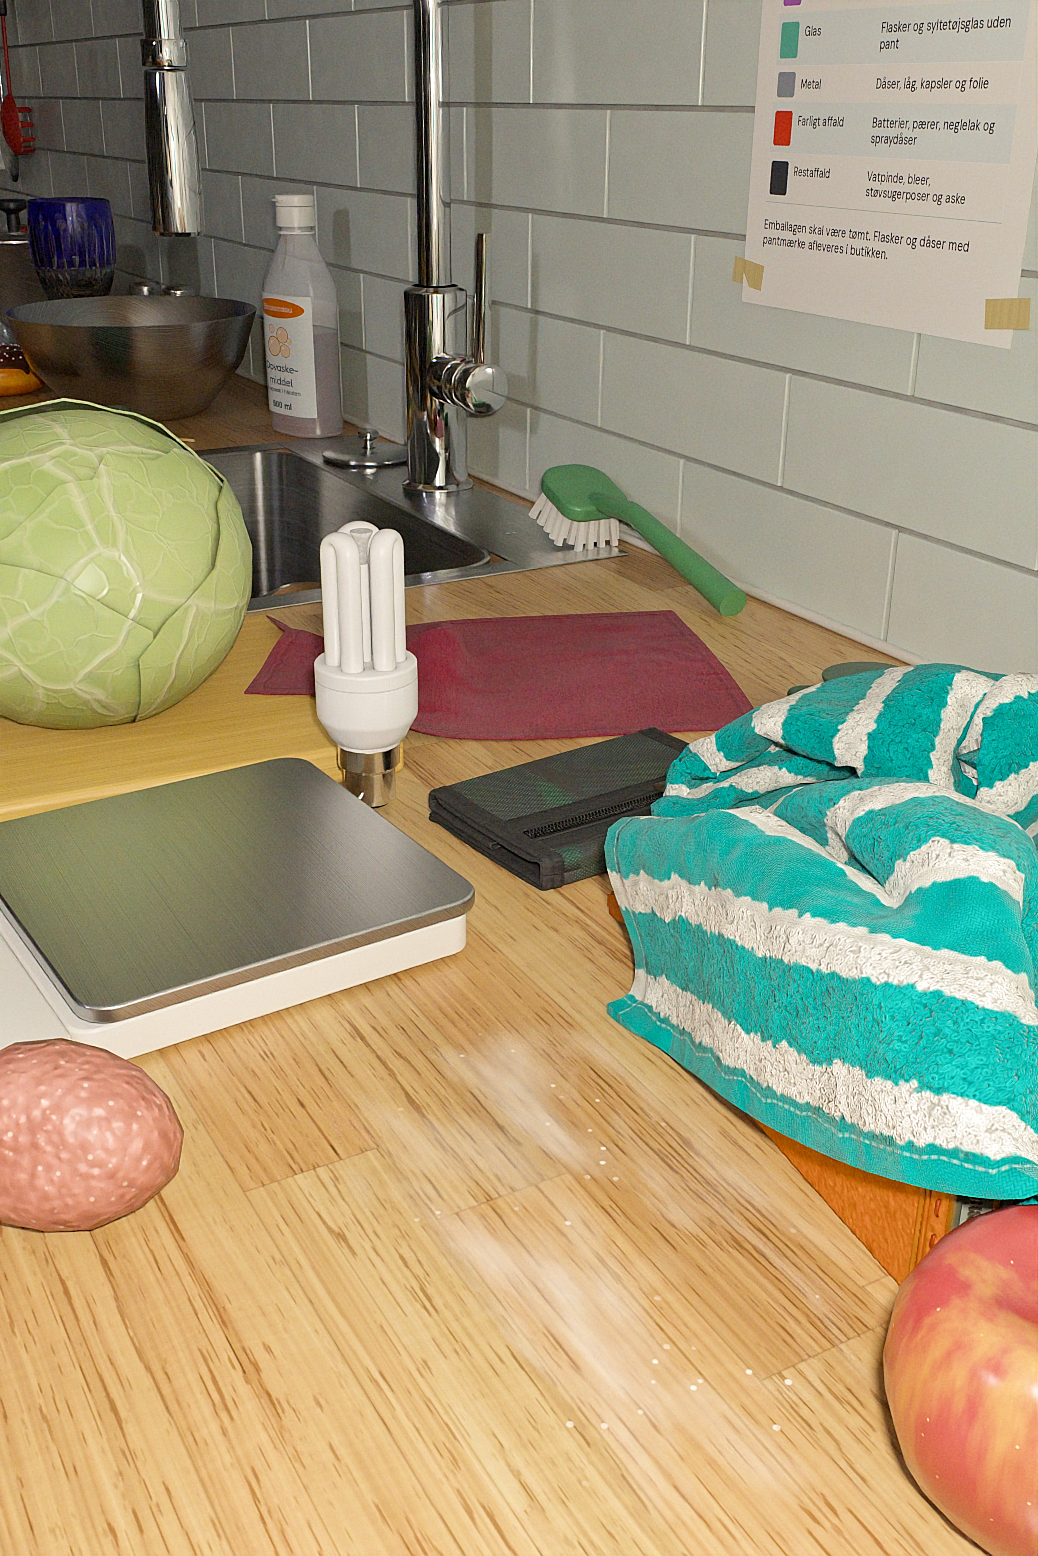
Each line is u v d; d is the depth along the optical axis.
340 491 1.225
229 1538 0.323
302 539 1.313
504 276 1.133
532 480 1.156
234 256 1.619
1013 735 0.537
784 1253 0.404
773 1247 0.407
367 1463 0.341
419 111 1.066
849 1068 0.374
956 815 0.397
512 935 0.557
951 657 0.804
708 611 0.911
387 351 1.335
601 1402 0.358
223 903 0.525
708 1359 0.370
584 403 1.071
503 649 0.842
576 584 0.960
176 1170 0.413
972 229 0.734
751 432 0.914
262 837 0.572
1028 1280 0.317
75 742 0.674
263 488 1.318
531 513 1.051
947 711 0.552
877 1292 0.392
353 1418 0.353
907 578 0.822
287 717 0.703
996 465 0.751
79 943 0.500
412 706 0.632
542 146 1.054
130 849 0.562
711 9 0.871
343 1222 0.414
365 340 1.371
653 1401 0.358
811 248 0.835
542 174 1.061
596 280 1.028
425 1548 0.321
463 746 0.719
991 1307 0.304
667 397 0.982
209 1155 0.440
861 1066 0.369
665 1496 0.334
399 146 1.240
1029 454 0.732
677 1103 0.465
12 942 0.518
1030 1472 0.288
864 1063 0.368
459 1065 0.482
